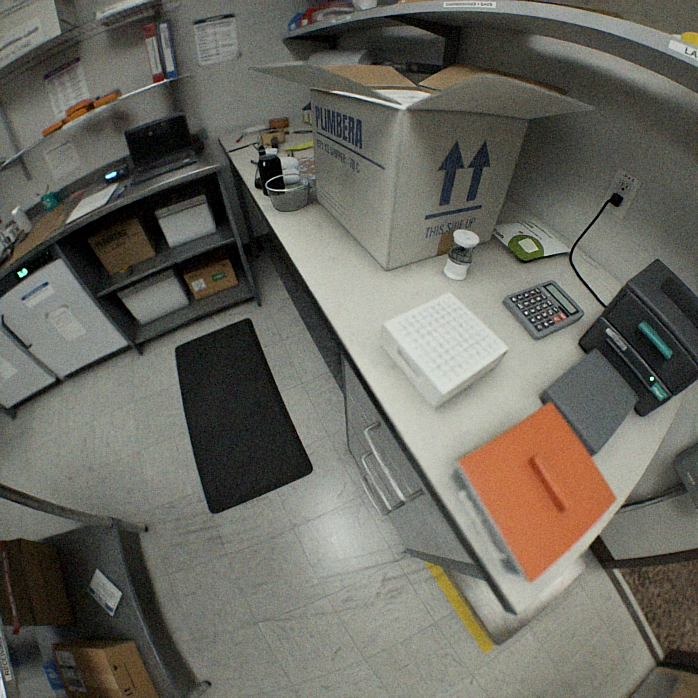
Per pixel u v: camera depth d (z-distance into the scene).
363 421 0.632
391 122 0.347
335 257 0.588
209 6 0.704
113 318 1.252
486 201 0.532
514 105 0.310
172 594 0.808
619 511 0.694
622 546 0.752
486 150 0.428
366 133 0.410
